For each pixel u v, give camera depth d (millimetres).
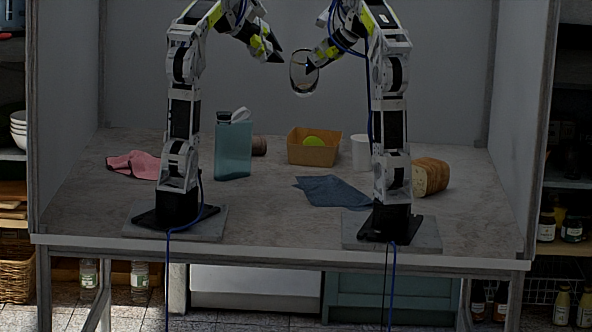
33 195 3075
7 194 4448
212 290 4449
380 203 3150
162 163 3156
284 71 3963
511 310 3136
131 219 3155
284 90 3981
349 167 3735
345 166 3743
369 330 4476
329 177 3613
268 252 3097
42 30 3105
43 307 3177
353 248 3100
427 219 3287
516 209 3361
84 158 3700
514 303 3138
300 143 3878
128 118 4022
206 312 4553
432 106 3983
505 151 3609
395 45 3085
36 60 2969
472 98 3971
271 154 3822
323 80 3968
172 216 3167
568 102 4826
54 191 3377
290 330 4443
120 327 4395
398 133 3163
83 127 3758
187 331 4393
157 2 3907
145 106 4009
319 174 3657
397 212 3147
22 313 4457
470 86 3960
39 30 3070
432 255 3089
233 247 3096
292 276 4428
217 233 3118
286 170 3679
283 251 3095
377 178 3162
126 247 3104
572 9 4718
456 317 4478
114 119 4024
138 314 4506
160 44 3947
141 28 3934
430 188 3489
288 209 3358
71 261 4927
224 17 3312
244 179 3581
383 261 3096
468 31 3907
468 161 3852
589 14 4722
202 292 4542
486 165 3821
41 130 3169
